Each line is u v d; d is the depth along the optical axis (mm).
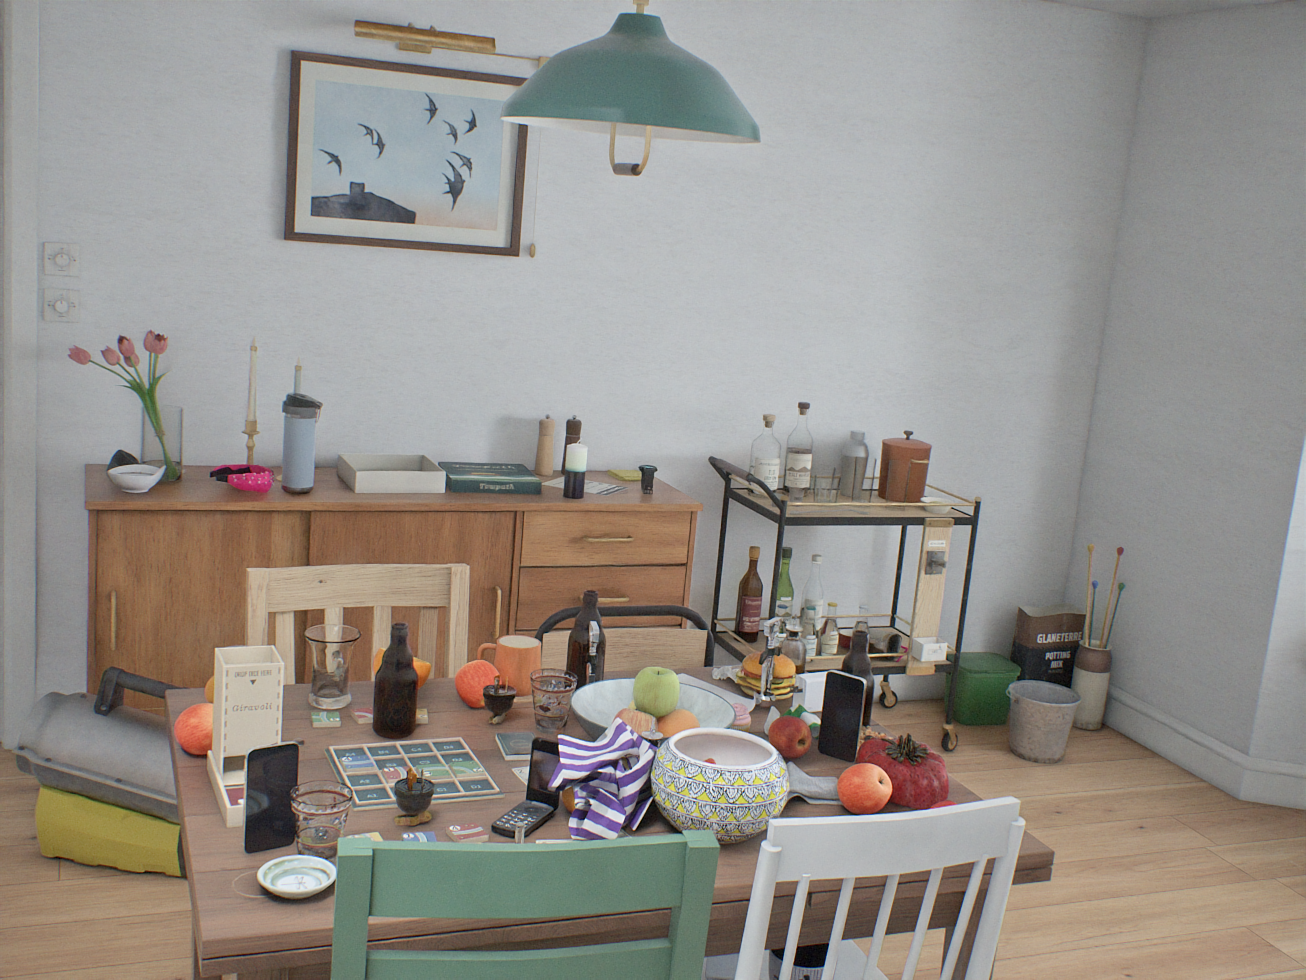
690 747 2132
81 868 3303
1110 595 4836
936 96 4538
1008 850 1928
